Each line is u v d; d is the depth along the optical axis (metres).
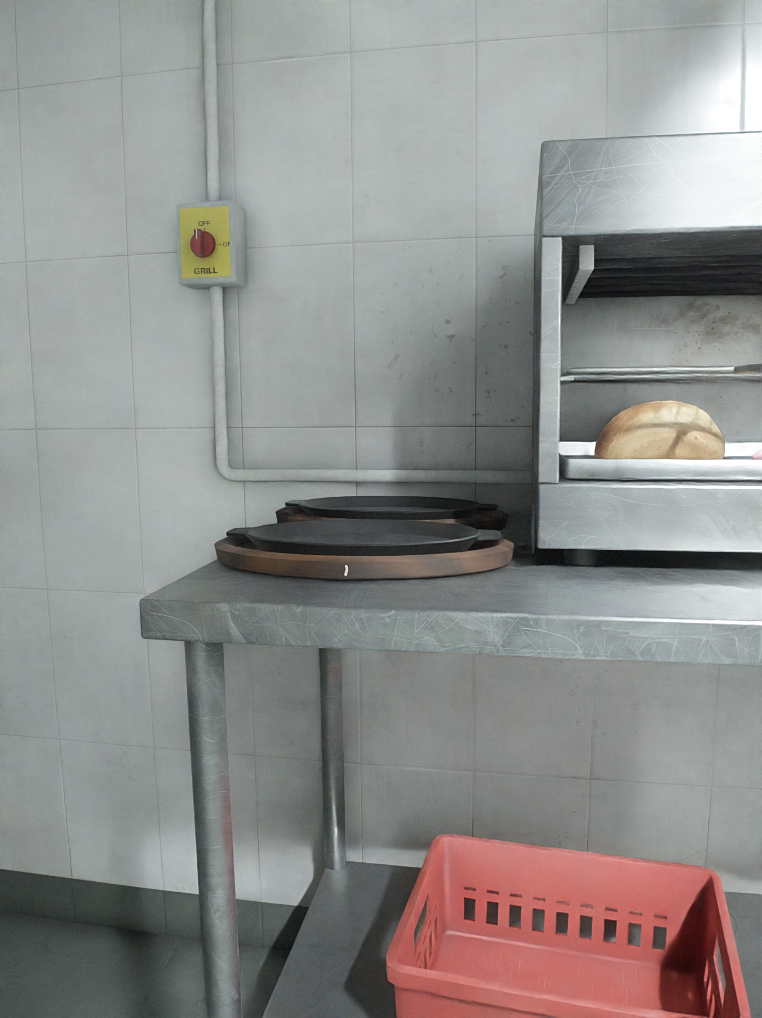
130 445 1.368
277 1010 1.003
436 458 1.276
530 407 1.238
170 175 1.288
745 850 1.275
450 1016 0.862
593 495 0.796
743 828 1.271
